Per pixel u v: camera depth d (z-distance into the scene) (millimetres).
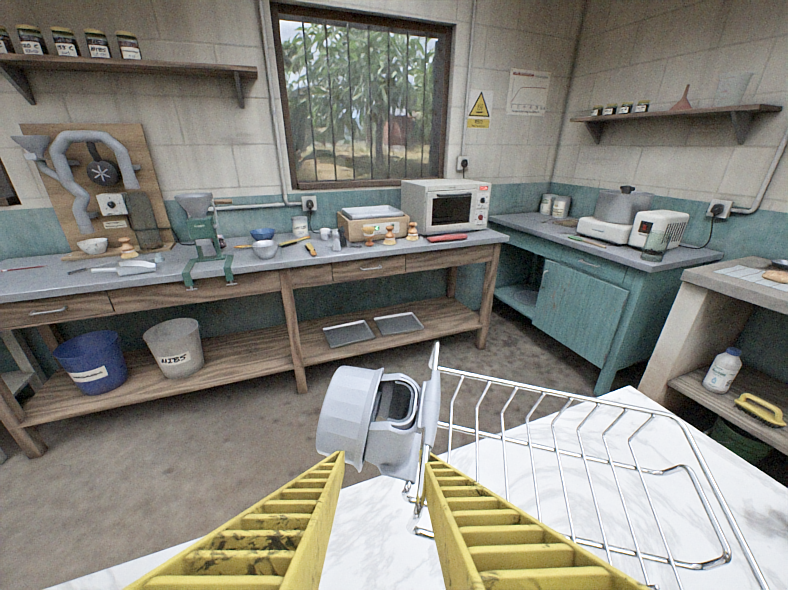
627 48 1933
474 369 2120
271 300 2177
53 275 1366
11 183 1515
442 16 1857
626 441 564
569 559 79
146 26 1437
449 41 1971
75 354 1620
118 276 1353
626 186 1760
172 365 1659
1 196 1521
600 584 70
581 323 1886
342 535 428
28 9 1286
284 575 77
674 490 480
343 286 2329
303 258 1565
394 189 2175
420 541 421
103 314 1366
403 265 1806
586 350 1881
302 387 1890
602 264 1727
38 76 1375
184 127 1637
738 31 1470
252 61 1629
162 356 1623
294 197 1967
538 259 2801
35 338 1764
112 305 1369
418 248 1761
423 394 174
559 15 2099
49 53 1359
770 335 1535
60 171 1406
